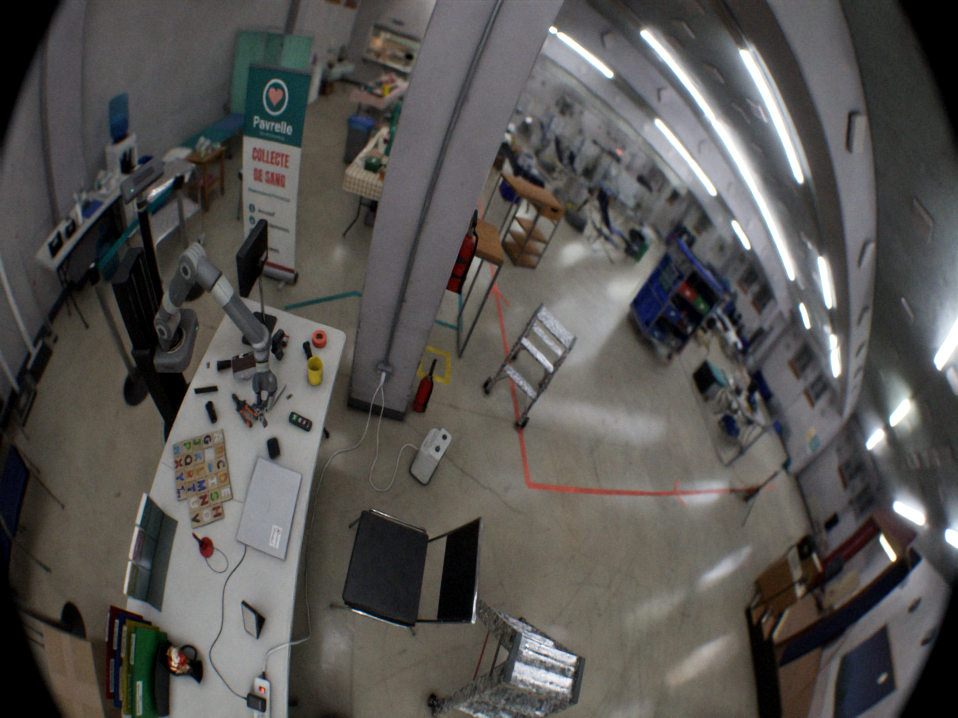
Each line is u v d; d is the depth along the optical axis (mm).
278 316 1423
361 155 2980
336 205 3517
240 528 810
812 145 1030
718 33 1859
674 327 5757
